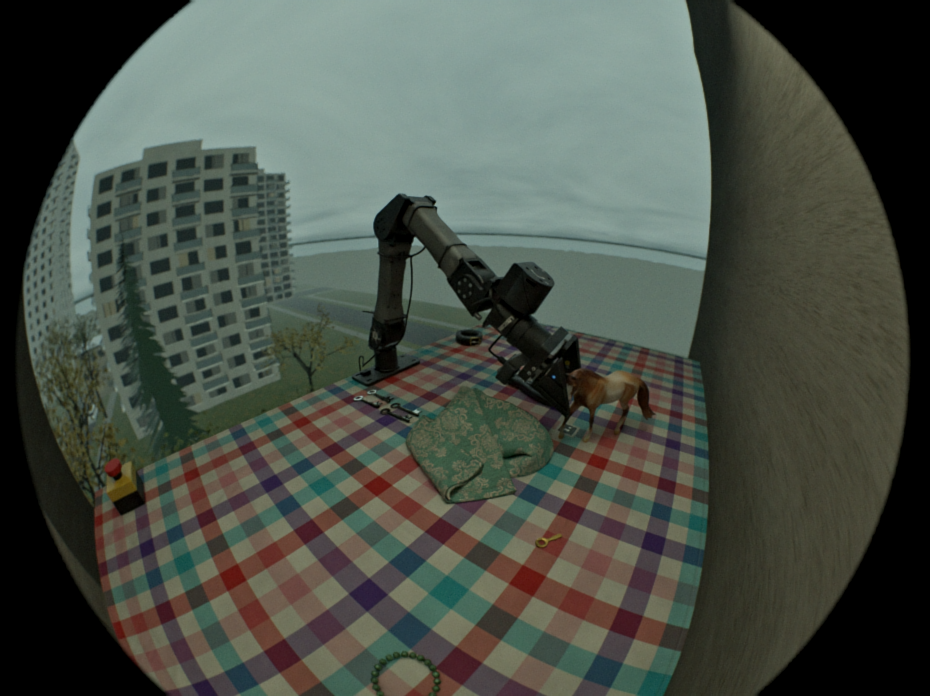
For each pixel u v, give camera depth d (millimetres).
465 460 467
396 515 386
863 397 102
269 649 179
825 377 190
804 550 124
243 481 407
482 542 347
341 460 485
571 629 228
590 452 505
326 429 564
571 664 189
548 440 498
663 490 400
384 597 270
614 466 466
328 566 298
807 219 231
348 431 563
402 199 539
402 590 280
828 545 86
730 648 140
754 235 532
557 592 274
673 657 161
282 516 359
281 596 246
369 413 625
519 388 718
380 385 741
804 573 102
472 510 398
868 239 77
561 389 461
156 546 239
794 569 124
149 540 241
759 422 385
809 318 249
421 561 319
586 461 484
